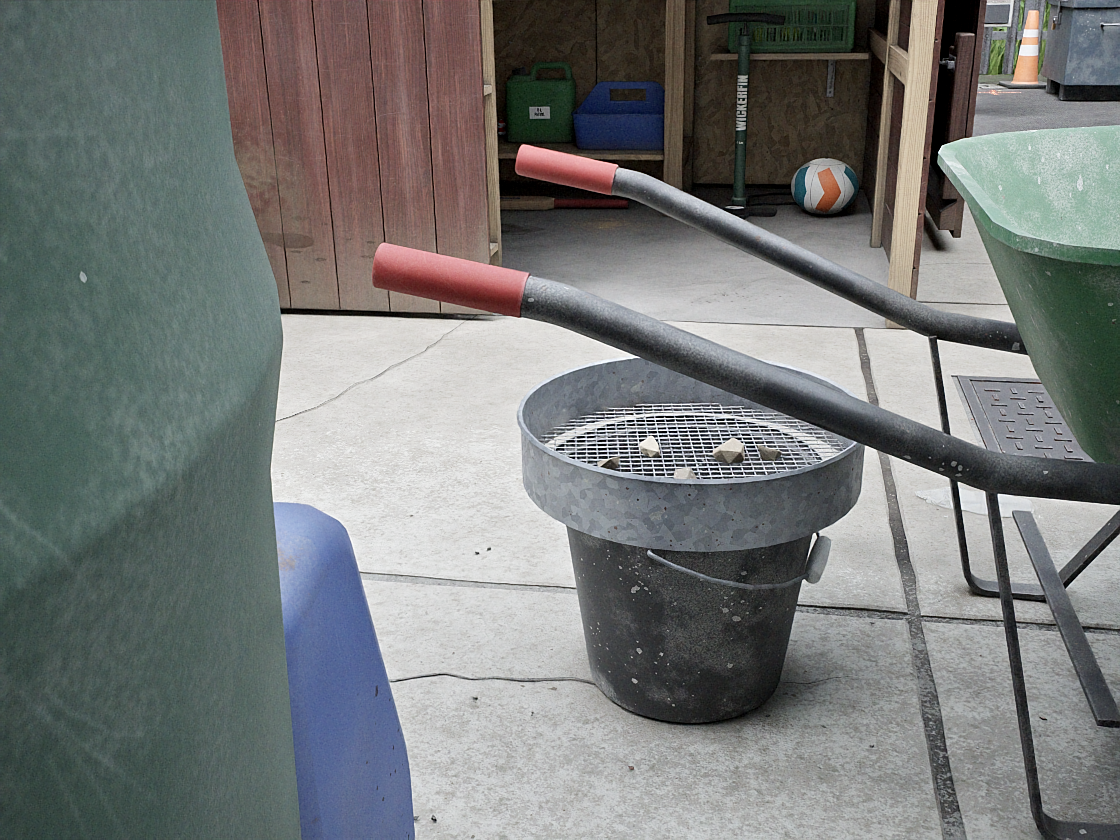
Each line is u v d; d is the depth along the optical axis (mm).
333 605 590
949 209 3195
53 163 142
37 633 140
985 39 7494
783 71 4025
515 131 4001
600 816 1130
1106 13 6354
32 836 149
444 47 2487
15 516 134
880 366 2362
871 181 3733
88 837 160
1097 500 974
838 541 1654
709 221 1407
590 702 1307
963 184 1095
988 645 1395
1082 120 5831
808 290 2900
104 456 149
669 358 939
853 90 4007
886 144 3207
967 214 3733
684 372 949
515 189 4282
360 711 639
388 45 2507
